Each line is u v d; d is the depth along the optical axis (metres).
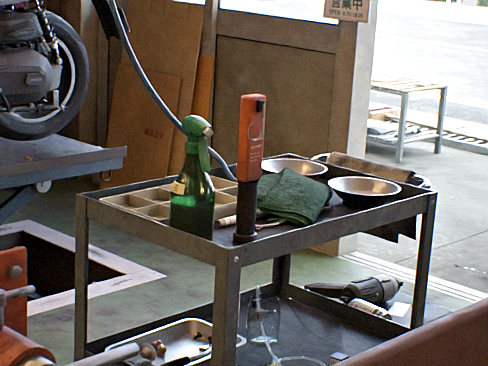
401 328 2.129
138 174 4.628
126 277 3.692
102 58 4.896
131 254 3.944
